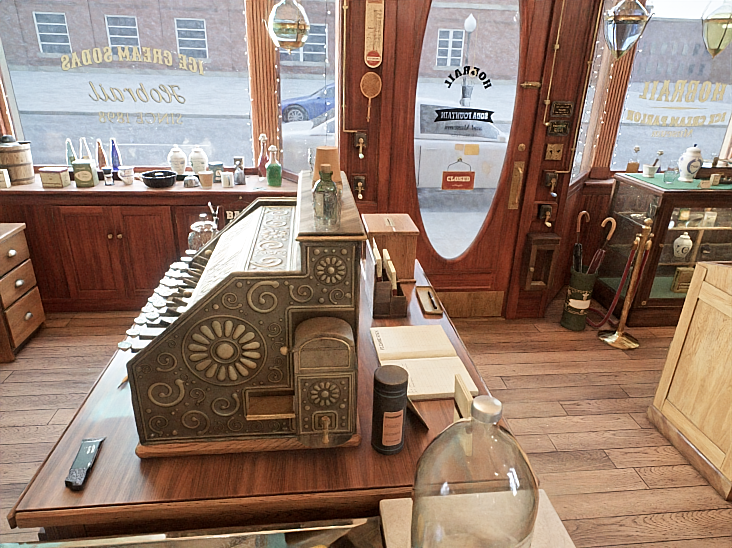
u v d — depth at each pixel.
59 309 3.777
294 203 1.333
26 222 3.507
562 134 3.383
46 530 0.900
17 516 0.862
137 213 3.546
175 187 3.597
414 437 1.067
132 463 0.976
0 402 2.801
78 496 0.899
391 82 3.122
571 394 3.029
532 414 2.843
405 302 1.548
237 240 1.137
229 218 3.625
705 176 3.807
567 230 4.086
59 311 3.783
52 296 3.738
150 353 0.909
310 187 1.147
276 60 3.741
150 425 0.969
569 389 3.076
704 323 2.435
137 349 0.962
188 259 1.241
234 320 0.902
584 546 2.067
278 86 3.813
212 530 0.885
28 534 2.042
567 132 3.381
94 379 3.024
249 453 1.010
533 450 2.576
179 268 1.184
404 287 1.782
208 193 3.530
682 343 2.572
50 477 0.938
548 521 0.886
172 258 3.703
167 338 0.901
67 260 3.623
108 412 1.112
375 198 3.430
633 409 2.914
